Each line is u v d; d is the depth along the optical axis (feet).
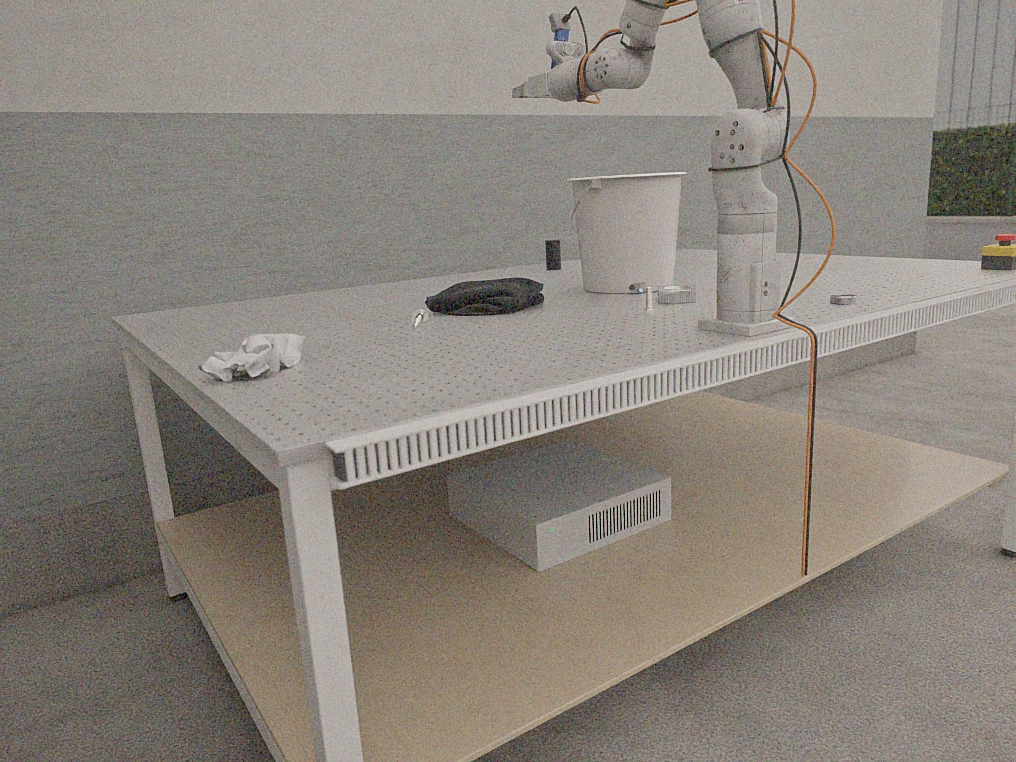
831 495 6.042
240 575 5.281
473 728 3.646
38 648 5.890
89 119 6.098
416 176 7.744
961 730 4.496
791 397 11.383
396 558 5.400
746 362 3.690
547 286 6.326
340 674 2.845
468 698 3.864
